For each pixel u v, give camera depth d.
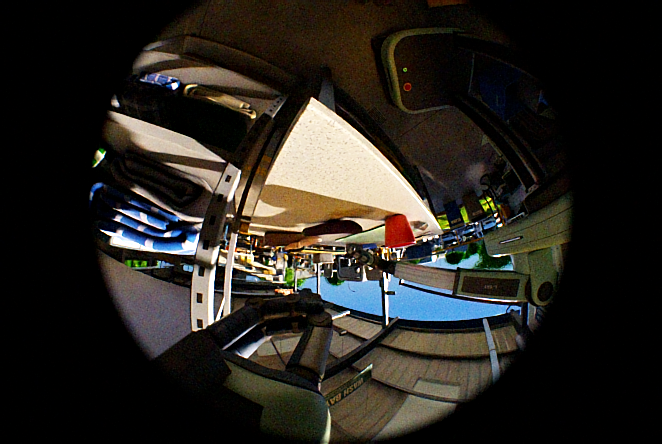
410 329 2.797
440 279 0.301
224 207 0.153
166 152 0.112
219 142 0.311
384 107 0.773
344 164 0.176
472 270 0.232
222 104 0.285
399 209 0.332
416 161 1.283
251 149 0.219
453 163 1.229
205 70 0.176
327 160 0.168
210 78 0.211
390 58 0.331
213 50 0.223
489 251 0.221
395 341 2.402
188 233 0.154
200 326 0.063
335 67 0.534
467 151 1.001
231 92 0.292
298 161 0.167
